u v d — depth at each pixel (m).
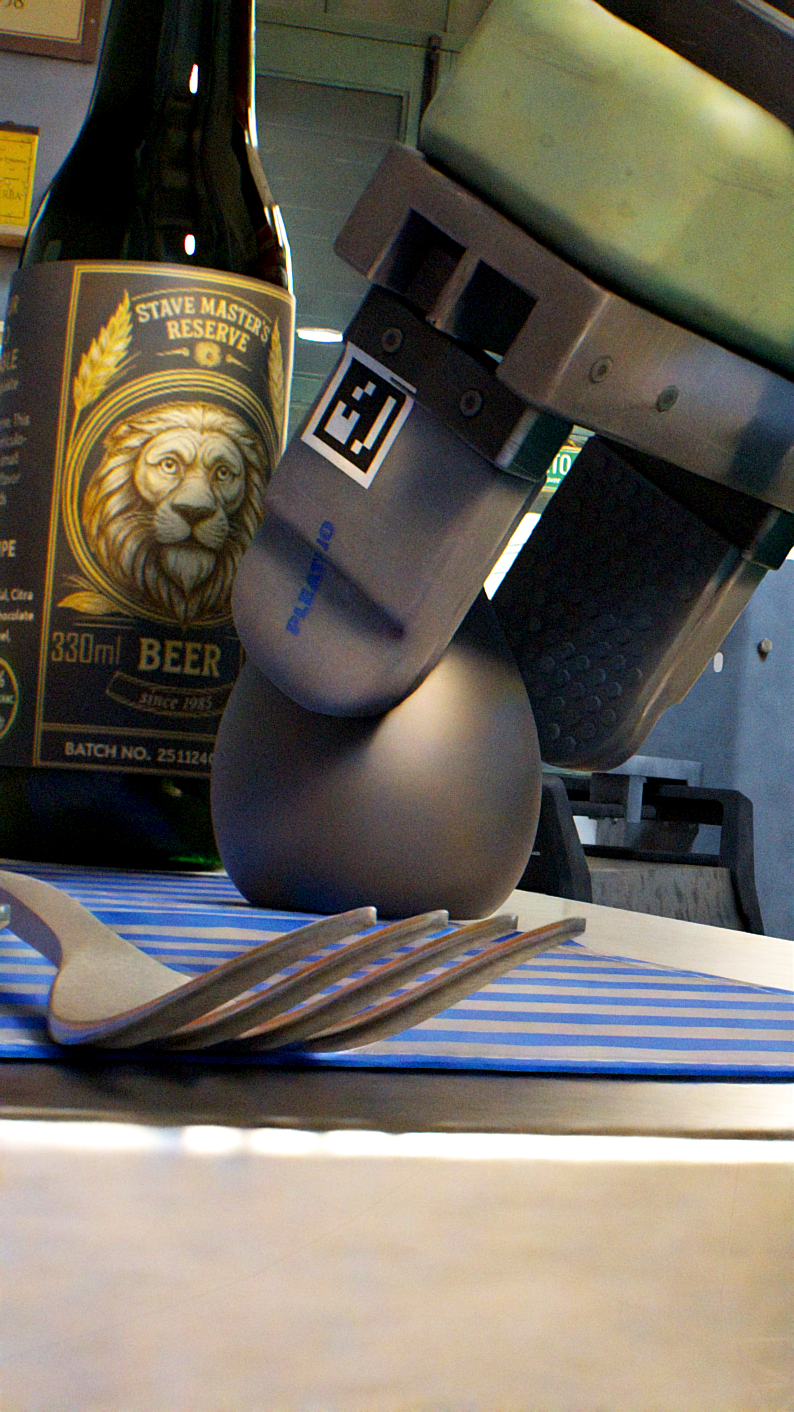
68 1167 0.197
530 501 0.429
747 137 0.402
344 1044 0.228
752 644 3.313
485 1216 0.211
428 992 0.214
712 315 0.421
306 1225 0.205
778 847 3.355
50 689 0.545
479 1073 0.246
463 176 0.419
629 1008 0.318
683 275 0.409
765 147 0.406
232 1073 0.230
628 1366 0.217
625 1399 0.217
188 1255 0.202
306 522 0.437
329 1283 0.206
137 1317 0.200
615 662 0.484
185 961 0.334
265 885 0.457
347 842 0.448
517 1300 0.213
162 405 0.545
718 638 0.487
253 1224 0.204
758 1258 0.221
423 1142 0.209
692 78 0.400
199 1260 0.202
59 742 0.544
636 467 0.488
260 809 0.452
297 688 0.437
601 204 0.403
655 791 3.193
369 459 0.430
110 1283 0.199
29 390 0.549
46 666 0.545
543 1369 0.214
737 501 0.478
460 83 0.419
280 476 0.440
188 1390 0.202
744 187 0.407
